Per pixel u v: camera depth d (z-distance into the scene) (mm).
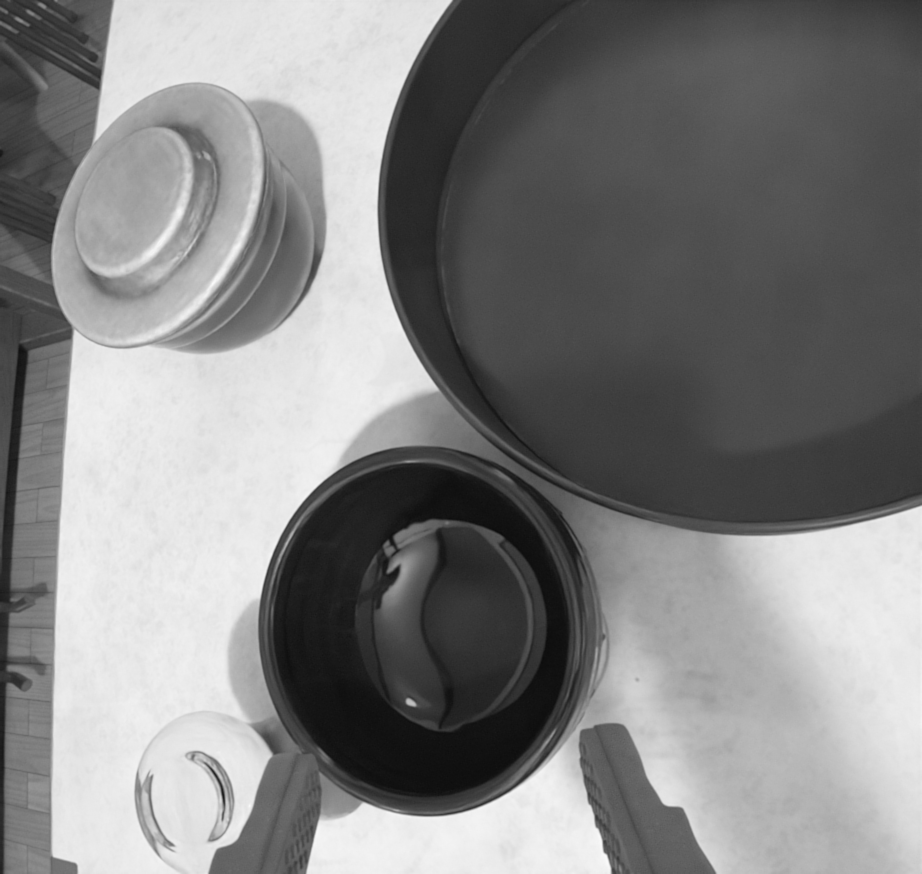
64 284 324
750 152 279
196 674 351
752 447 261
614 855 136
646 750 261
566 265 303
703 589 263
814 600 247
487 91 330
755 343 266
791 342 261
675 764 256
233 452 365
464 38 297
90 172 331
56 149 1718
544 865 268
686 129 291
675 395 276
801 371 258
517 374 304
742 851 241
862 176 259
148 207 293
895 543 239
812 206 265
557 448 290
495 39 311
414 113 293
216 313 303
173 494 377
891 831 223
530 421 297
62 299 322
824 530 241
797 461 253
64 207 334
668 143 293
